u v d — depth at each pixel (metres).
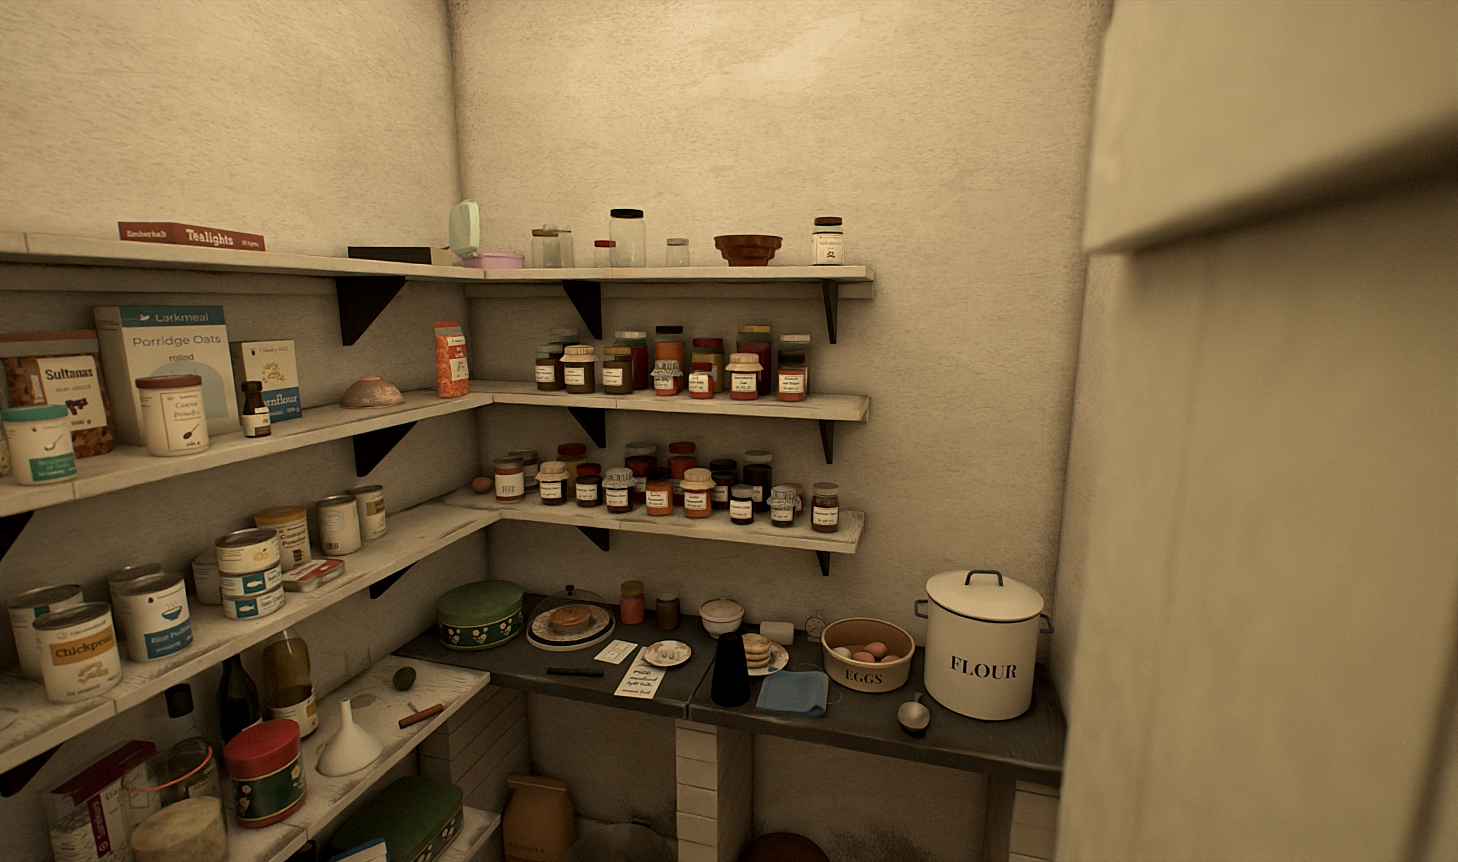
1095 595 0.329
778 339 1.633
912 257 1.515
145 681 0.900
